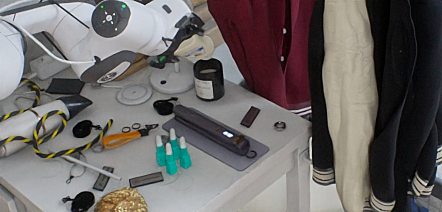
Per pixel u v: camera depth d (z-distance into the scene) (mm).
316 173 1713
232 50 1794
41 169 1682
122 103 1869
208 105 1842
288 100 2061
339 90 1524
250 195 1715
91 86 1947
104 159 1696
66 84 1947
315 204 2141
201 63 1863
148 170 1654
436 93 1470
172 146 1659
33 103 1872
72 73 2005
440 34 1420
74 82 1953
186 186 1602
